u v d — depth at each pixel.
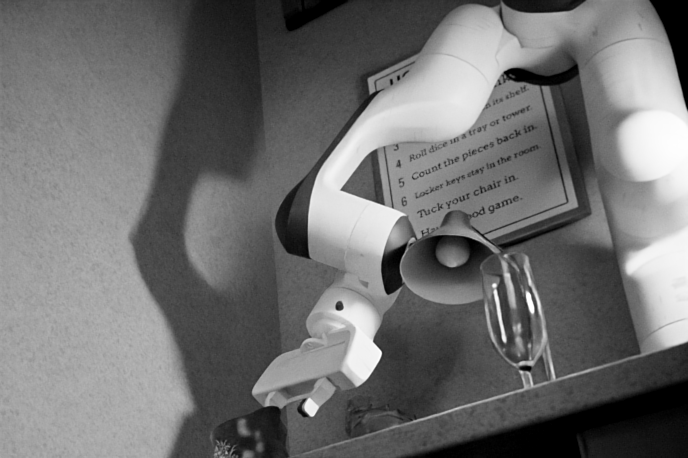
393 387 1.655
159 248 1.581
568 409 0.891
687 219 1.203
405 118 1.386
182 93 1.796
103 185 1.506
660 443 0.861
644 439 0.870
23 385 1.236
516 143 1.661
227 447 1.249
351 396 1.696
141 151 1.623
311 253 1.374
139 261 1.525
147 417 1.424
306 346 1.372
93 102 1.551
